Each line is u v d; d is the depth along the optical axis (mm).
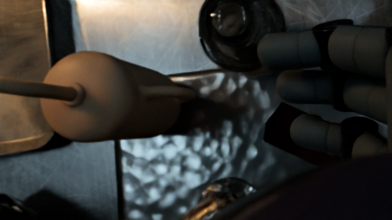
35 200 356
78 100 245
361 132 121
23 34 365
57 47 365
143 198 349
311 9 351
